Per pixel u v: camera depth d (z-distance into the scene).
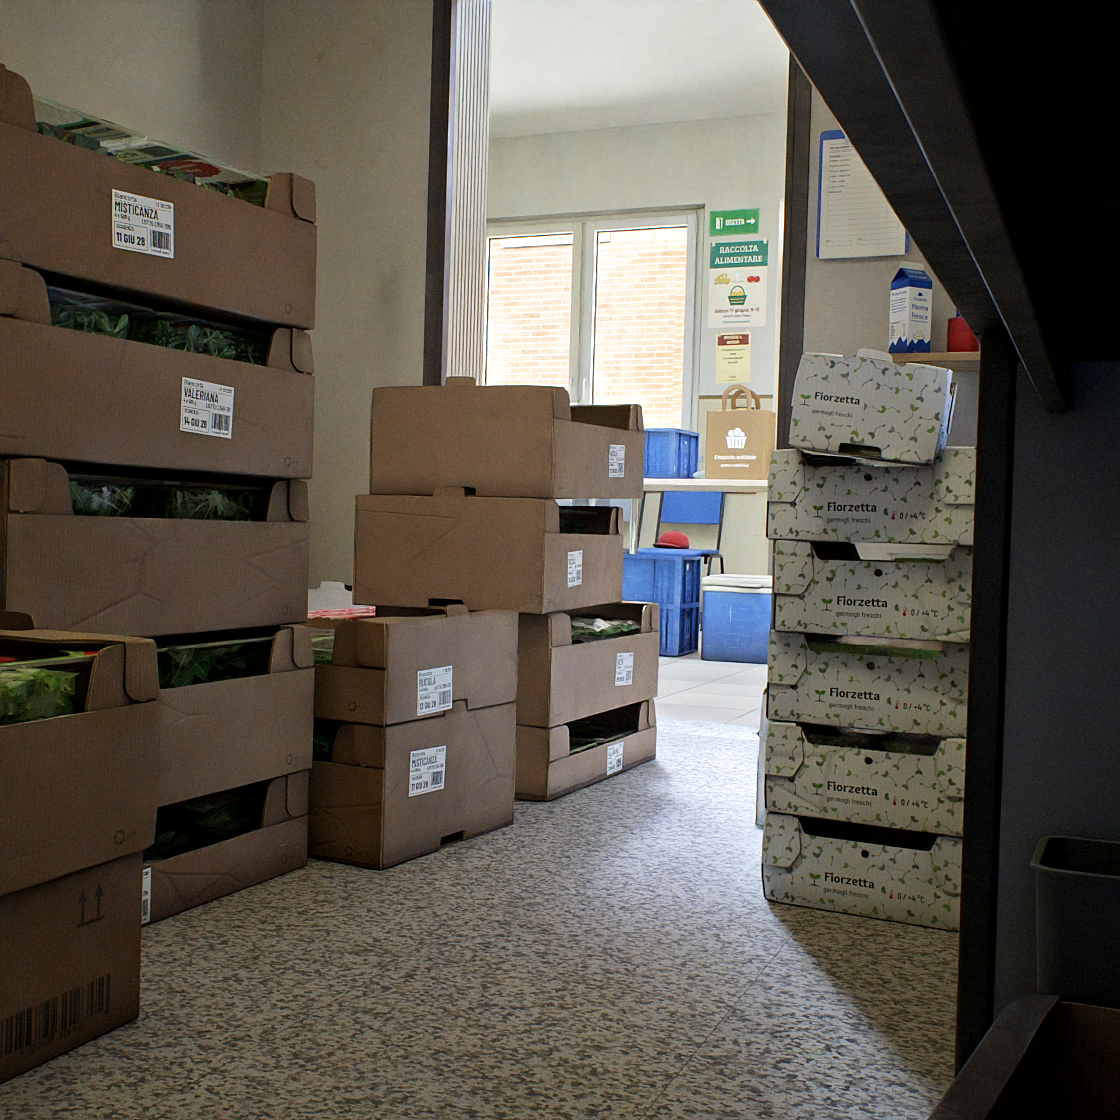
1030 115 0.591
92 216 1.617
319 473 3.948
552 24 6.528
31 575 1.541
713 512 7.852
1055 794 1.179
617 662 2.865
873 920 1.840
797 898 1.899
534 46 6.831
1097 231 0.817
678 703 4.160
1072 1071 1.015
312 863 2.059
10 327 1.506
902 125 0.621
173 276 1.734
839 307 3.360
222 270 1.810
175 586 1.773
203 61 3.759
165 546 1.750
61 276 1.601
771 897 1.919
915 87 0.347
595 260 8.307
